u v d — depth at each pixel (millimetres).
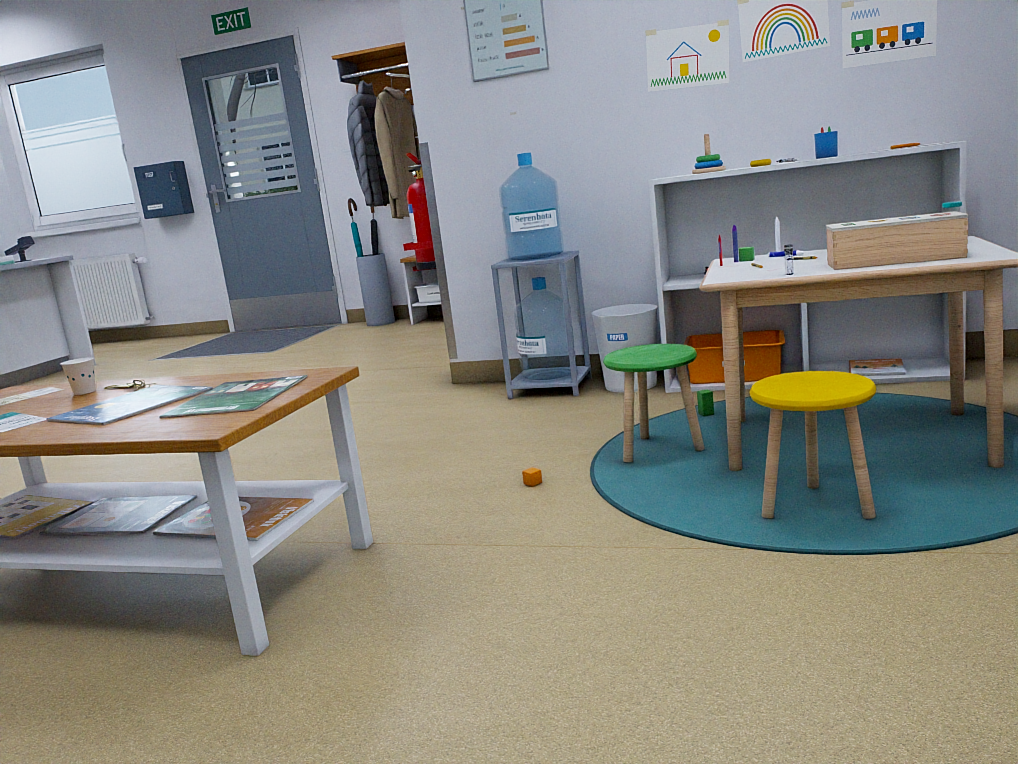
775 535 1817
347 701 1418
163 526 1837
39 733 1439
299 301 6101
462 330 3602
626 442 2372
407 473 2558
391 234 5763
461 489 2360
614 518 2029
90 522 1929
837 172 2992
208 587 1933
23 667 1673
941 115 2867
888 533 1760
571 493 2225
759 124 3044
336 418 1962
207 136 5978
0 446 1633
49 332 5418
